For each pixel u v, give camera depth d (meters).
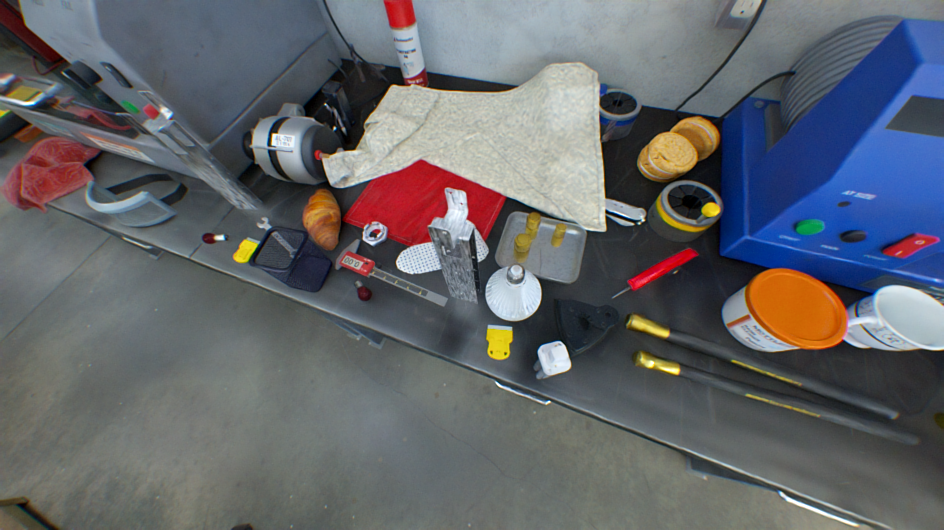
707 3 0.550
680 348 0.472
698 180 0.617
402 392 1.321
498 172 0.654
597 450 1.171
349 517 1.133
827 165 0.365
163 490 1.219
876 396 0.424
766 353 0.460
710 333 0.479
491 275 0.554
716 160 0.637
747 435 0.415
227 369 1.426
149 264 1.741
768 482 0.391
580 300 0.520
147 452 1.287
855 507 0.373
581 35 0.661
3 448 1.338
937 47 0.301
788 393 0.434
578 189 0.610
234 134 0.667
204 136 0.615
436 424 1.254
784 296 0.421
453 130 0.705
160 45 0.516
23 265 1.808
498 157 0.675
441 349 0.499
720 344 0.452
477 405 1.275
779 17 0.533
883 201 0.355
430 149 0.694
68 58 0.531
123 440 1.316
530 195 0.612
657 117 0.709
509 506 1.113
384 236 0.600
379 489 1.166
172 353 1.483
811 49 0.495
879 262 0.425
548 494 1.120
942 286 0.422
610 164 0.654
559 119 0.662
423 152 0.686
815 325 0.401
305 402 1.332
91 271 1.749
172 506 1.191
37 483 1.264
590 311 0.484
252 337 1.490
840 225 0.399
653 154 0.568
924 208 0.346
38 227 1.942
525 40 0.709
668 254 0.547
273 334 1.489
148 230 0.667
